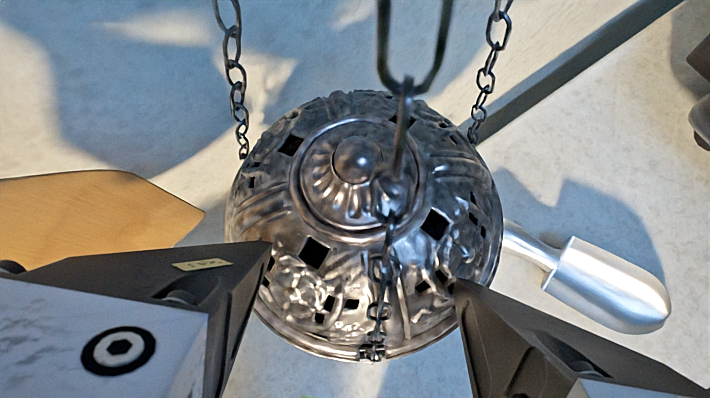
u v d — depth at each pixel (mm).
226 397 300
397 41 206
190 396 62
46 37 110
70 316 56
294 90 189
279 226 130
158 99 148
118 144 154
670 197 299
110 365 50
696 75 322
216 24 137
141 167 171
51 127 132
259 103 182
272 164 139
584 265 287
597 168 312
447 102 305
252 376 302
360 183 117
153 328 57
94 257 80
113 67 128
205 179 205
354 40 186
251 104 180
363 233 122
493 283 298
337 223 122
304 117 145
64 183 98
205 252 100
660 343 274
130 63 131
